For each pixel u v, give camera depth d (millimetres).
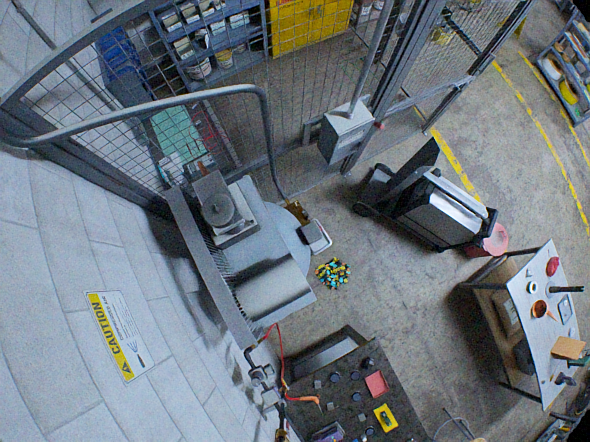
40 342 386
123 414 484
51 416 305
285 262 1228
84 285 616
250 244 1427
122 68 1601
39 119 551
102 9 1854
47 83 782
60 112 832
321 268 2667
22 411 250
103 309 641
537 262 1824
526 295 1777
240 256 1417
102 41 1734
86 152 769
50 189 635
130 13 462
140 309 828
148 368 684
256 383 1115
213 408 883
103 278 716
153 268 1089
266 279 1199
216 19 2230
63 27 1054
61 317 480
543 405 1554
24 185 527
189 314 1196
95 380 473
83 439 337
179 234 1694
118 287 770
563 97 2966
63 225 637
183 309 1163
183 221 1134
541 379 1618
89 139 1013
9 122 470
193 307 1289
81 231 712
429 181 1967
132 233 1055
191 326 1143
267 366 1212
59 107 834
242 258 1415
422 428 1598
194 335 1119
